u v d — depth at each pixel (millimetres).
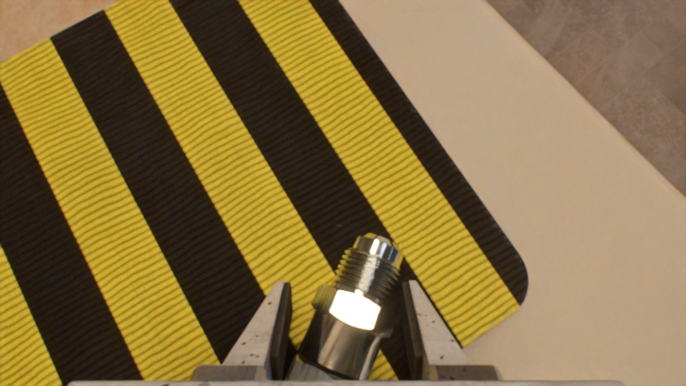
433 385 76
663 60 1151
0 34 173
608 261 151
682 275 149
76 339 143
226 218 152
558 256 151
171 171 156
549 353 144
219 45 167
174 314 145
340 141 157
